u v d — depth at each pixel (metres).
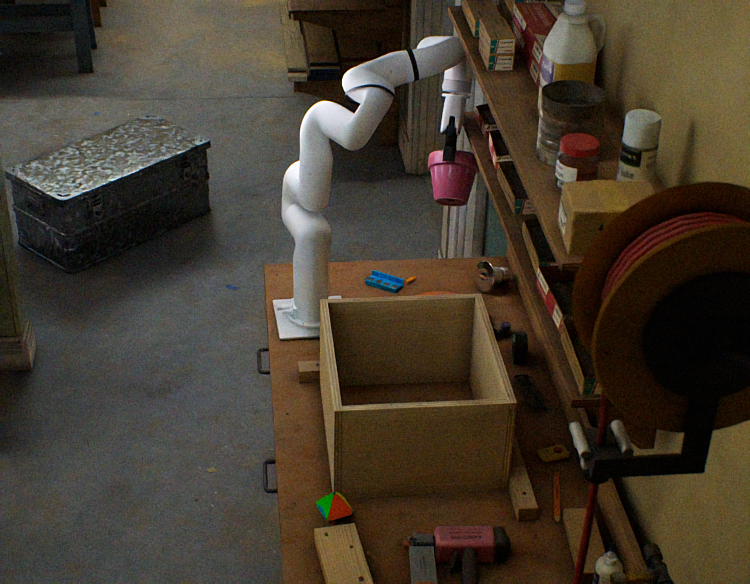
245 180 6.160
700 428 1.848
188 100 6.930
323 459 3.042
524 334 3.372
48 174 5.399
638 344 1.772
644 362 1.790
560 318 2.629
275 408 3.204
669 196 1.786
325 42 6.461
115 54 7.452
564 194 2.344
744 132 2.134
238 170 6.247
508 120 2.793
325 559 2.707
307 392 3.263
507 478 2.939
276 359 3.381
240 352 4.953
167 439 4.498
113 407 4.645
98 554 4.014
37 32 7.714
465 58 3.401
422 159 6.207
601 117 2.584
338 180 6.182
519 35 3.124
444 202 3.535
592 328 1.890
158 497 4.243
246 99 6.959
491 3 3.284
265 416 4.620
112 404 4.659
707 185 1.786
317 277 3.426
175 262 5.506
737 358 1.723
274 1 8.264
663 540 2.631
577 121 2.551
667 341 1.759
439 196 3.483
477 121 3.493
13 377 4.784
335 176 6.217
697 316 1.742
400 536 2.827
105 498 4.233
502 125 2.770
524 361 3.378
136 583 3.913
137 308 5.197
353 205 5.973
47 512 4.170
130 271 5.436
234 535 4.099
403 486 2.920
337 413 2.791
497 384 2.943
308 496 2.930
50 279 5.368
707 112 2.298
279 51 7.549
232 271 5.455
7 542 4.050
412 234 5.757
